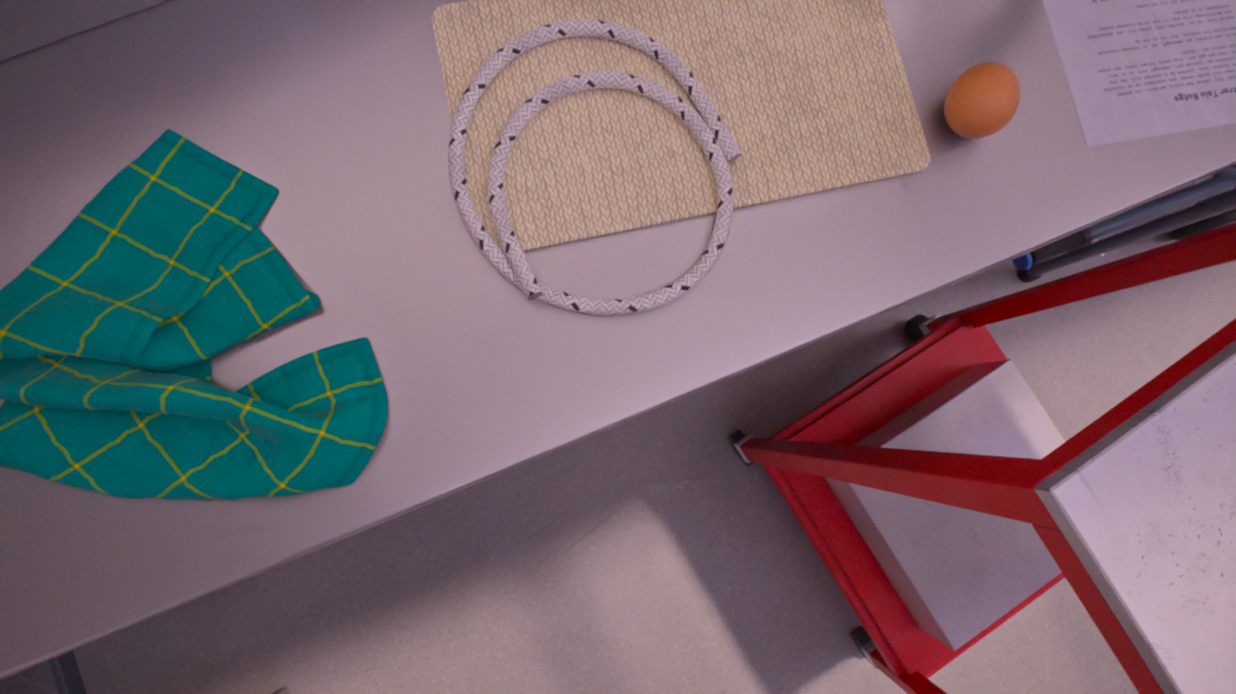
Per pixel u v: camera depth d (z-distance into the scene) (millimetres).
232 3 415
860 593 1012
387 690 1161
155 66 407
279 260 390
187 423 369
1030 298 921
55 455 353
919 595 919
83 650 1141
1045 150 432
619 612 1200
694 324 403
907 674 1007
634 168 410
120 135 400
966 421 955
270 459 365
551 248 405
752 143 417
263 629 1163
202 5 414
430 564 1194
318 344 389
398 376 389
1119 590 357
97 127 400
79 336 344
